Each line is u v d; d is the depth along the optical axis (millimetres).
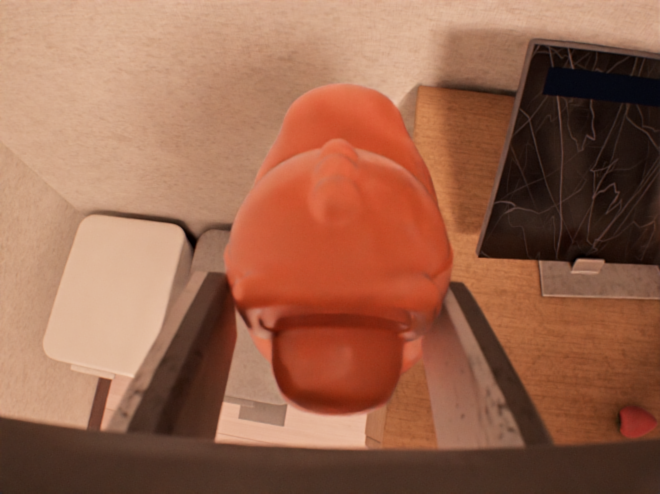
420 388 341
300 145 141
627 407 310
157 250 841
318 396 87
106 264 836
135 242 849
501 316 357
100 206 902
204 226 918
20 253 779
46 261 856
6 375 762
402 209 90
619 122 251
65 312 806
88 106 575
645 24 333
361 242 86
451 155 411
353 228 86
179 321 88
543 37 373
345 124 139
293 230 88
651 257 323
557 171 280
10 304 764
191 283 103
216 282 104
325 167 89
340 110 139
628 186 282
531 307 358
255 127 575
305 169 94
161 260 833
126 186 794
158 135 623
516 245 327
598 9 333
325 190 86
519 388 73
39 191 811
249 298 86
